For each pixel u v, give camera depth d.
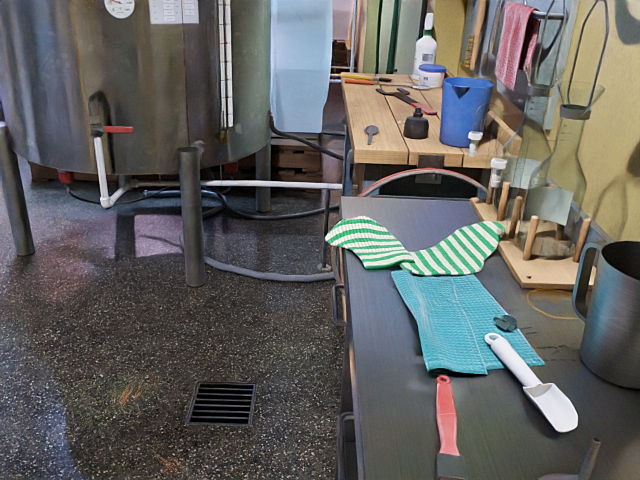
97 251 2.756
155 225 3.035
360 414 0.641
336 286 1.085
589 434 0.630
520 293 0.887
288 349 2.149
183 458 1.675
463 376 0.706
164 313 2.321
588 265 0.774
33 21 2.050
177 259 2.720
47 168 3.470
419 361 0.729
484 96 1.351
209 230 3.010
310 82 3.507
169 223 3.063
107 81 2.106
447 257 0.972
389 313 0.822
